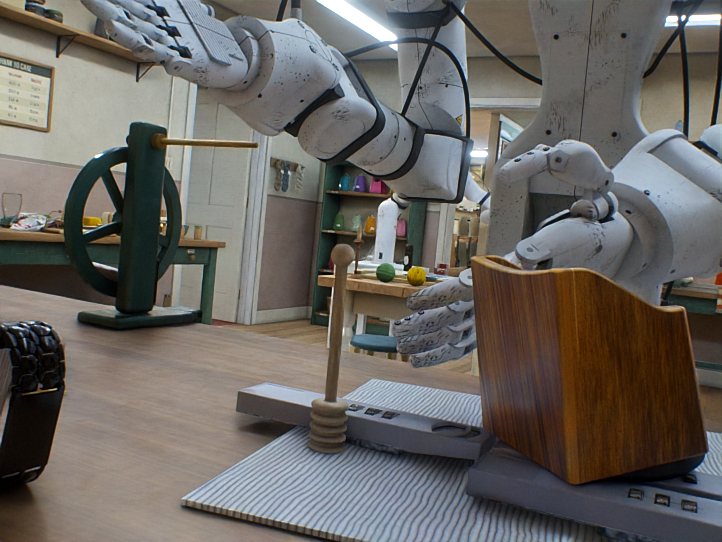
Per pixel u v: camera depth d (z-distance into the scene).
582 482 0.313
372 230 6.387
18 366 0.277
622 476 0.320
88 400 0.445
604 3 0.793
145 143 0.727
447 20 0.918
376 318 6.471
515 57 6.045
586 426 0.311
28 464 0.290
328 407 0.374
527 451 0.346
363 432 0.393
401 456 0.385
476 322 0.385
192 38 0.551
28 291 0.926
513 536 0.294
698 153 0.516
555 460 0.322
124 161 0.738
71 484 0.310
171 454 0.362
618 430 0.316
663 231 0.466
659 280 0.484
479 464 0.332
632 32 0.784
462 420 0.474
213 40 0.572
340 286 0.376
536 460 0.339
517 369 0.346
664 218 0.462
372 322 6.331
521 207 0.847
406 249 3.026
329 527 0.285
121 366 0.548
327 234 6.663
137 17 0.526
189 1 0.581
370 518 0.298
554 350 0.311
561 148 0.421
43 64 4.107
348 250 0.374
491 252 0.865
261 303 6.325
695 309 4.901
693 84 5.406
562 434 0.313
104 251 3.635
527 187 0.849
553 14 0.819
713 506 0.303
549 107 0.835
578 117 0.821
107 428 0.393
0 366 0.303
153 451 0.364
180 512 0.293
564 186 0.838
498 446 0.364
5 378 0.308
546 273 0.310
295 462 0.359
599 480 0.324
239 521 0.290
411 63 0.966
